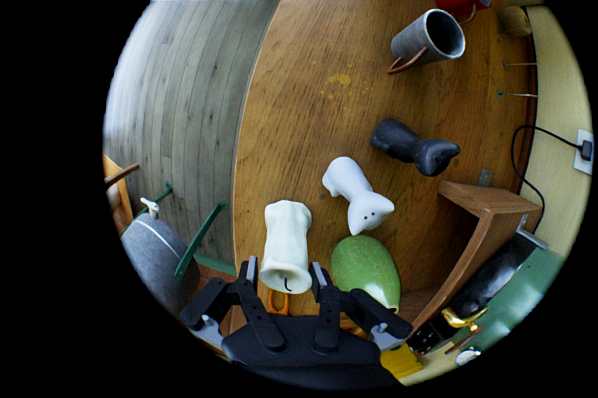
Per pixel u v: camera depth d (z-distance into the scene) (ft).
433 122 0.867
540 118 0.961
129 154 2.265
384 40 0.747
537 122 0.993
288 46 0.670
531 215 0.667
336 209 0.834
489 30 0.871
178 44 2.306
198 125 2.773
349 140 0.792
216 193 3.054
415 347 0.464
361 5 0.695
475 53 0.867
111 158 1.929
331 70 0.726
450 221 1.023
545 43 0.771
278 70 0.680
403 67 0.564
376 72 0.766
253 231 0.766
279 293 0.860
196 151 2.836
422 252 1.019
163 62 2.270
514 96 1.011
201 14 2.306
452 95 0.869
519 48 0.977
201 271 2.653
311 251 0.847
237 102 2.899
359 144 0.804
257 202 0.750
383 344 0.220
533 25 0.850
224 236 3.215
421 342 0.492
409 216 0.933
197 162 2.871
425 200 0.938
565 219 0.549
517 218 0.599
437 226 1.002
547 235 0.681
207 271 2.758
